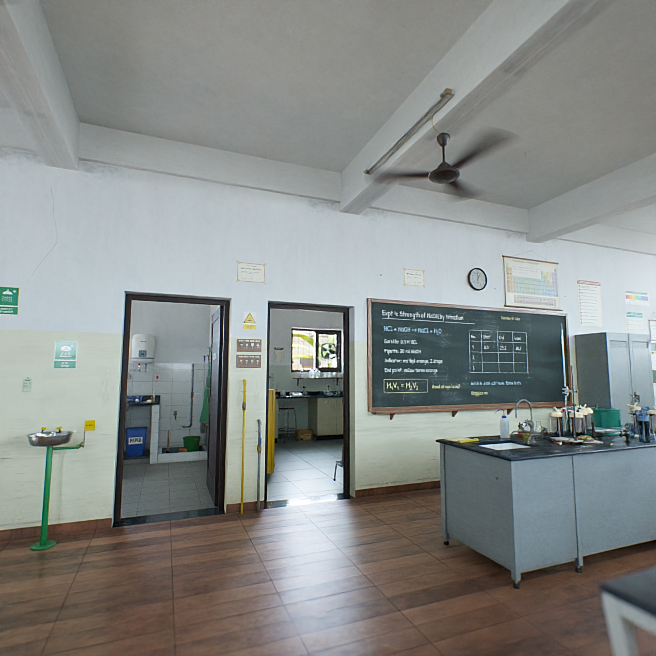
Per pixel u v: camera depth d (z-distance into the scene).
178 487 4.867
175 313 7.017
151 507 4.147
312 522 3.745
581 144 4.116
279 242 4.425
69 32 2.771
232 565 2.906
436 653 2.000
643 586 1.057
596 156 4.344
